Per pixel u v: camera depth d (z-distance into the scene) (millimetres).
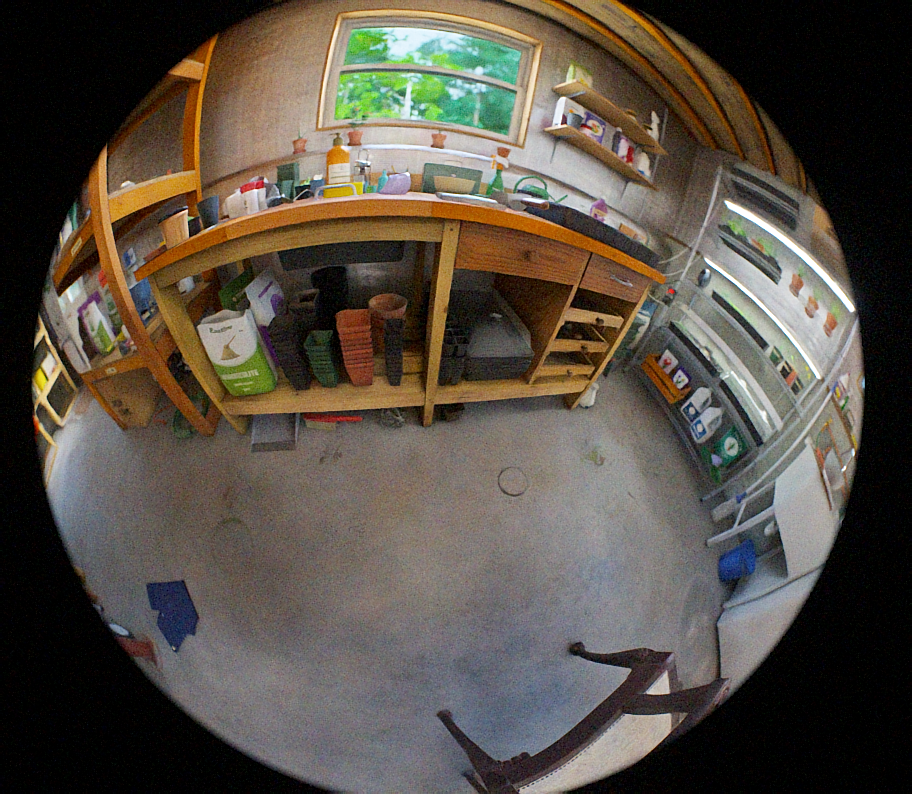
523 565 670
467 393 928
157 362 418
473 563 669
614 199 1040
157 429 652
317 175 650
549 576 637
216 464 693
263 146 515
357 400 831
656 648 291
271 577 487
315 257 542
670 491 884
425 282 1220
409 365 953
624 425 1200
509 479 913
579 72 325
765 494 431
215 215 367
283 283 1003
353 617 476
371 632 451
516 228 457
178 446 660
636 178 798
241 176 516
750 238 453
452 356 806
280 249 401
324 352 684
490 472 927
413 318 1203
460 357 803
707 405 990
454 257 524
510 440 1047
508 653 430
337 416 926
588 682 280
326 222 394
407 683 330
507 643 459
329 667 316
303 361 725
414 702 273
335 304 917
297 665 281
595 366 1018
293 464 807
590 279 625
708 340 1052
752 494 552
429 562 657
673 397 1187
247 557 500
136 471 434
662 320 1485
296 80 288
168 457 597
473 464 944
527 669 375
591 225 501
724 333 895
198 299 639
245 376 654
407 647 433
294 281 1020
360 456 895
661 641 309
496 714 235
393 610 521
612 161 748
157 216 347
